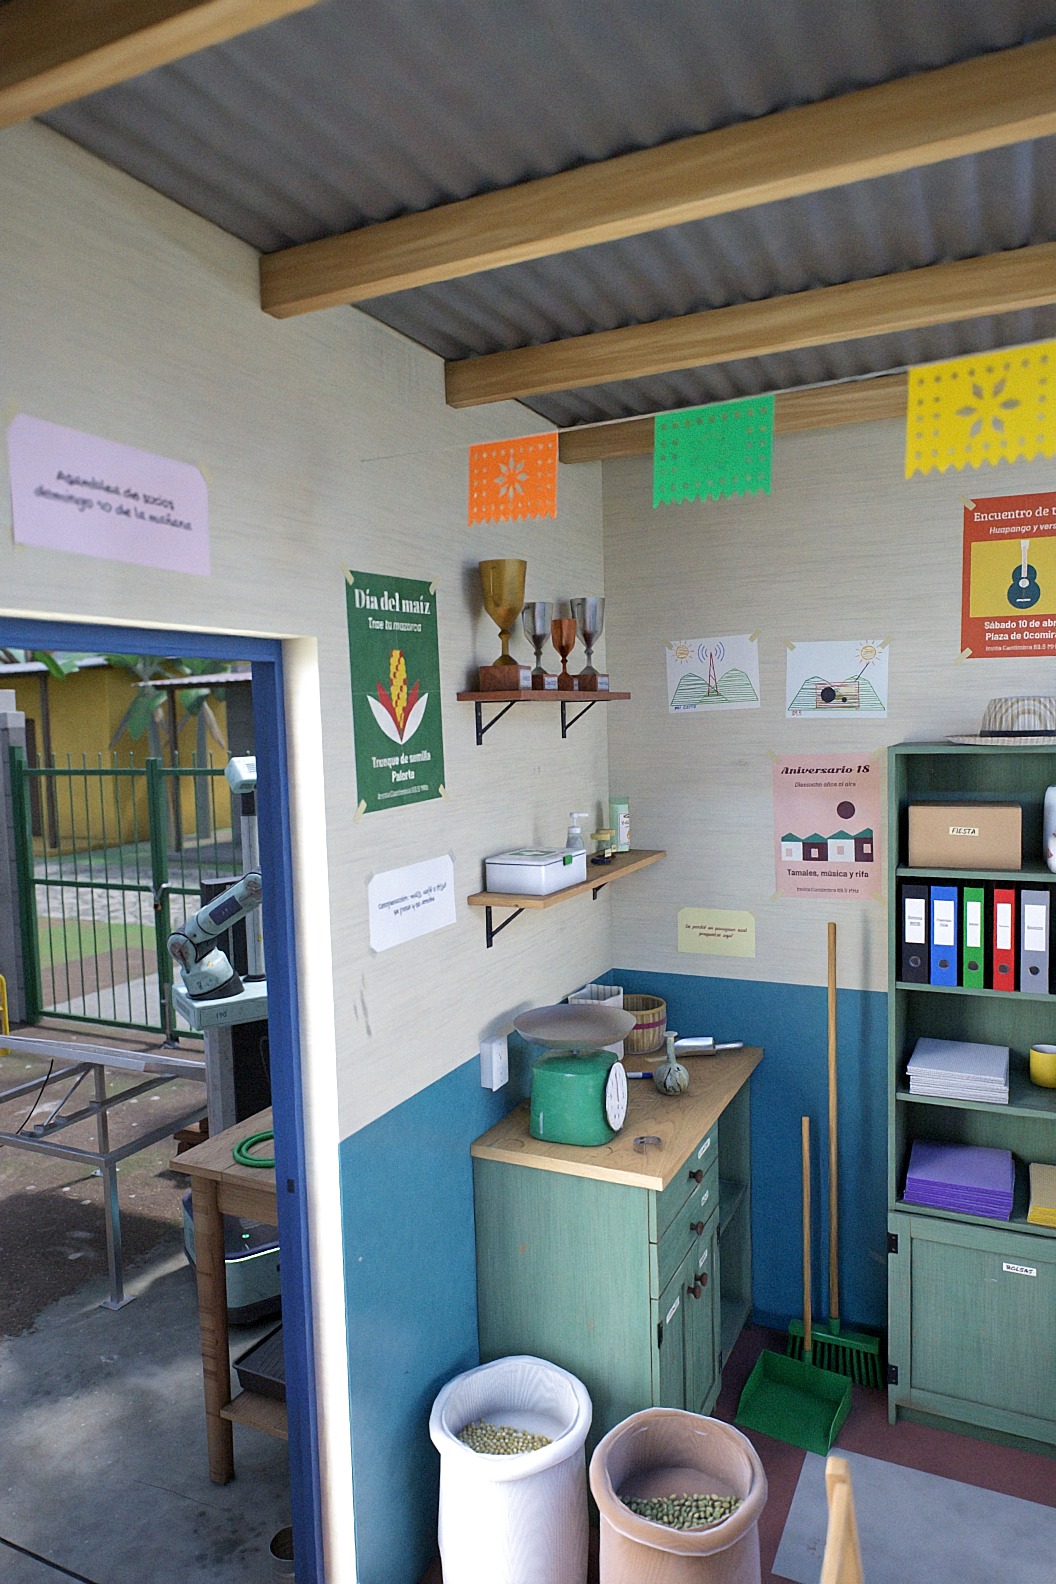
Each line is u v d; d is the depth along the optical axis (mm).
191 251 1626
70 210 1421
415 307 2016
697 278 1911
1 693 6529
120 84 1298
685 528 3076
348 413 2002
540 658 2581
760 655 3010
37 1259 3687
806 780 2981
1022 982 2502
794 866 3016
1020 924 2758
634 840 3227
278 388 1816
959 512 2750
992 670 2746
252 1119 2746
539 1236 2405
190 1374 3011
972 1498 2460
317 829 1954
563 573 2925
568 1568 2113
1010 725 2477
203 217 1649
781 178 1386
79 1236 3845
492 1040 2512
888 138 1325
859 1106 2989
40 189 1378
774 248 1797
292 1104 2006
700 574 3068
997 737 2498
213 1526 2439
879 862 2911
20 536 1352
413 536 2215
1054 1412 2533
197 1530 2429
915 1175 2676
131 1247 3750
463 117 1392
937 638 2799
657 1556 1873
